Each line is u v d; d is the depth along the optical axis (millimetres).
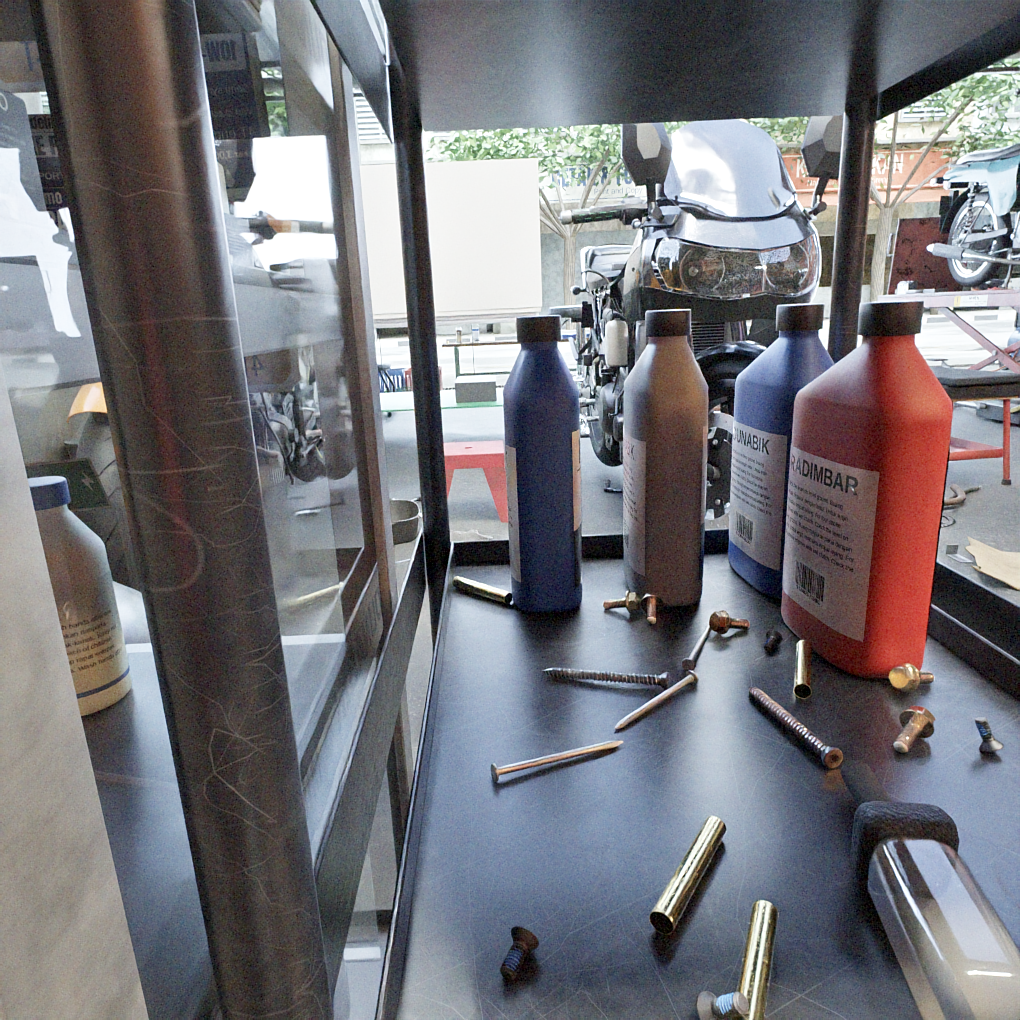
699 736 408
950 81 509
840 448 447
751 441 595
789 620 529
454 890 307
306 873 164
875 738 399
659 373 544
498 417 5043
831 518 463
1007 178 4189
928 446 417
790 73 495
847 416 439
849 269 628
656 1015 249
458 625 568
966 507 2448
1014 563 1914
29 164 250
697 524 564
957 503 2438
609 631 546
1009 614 476
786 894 297
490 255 3552
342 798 311
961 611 525
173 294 123
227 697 142
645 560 576
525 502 556
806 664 463
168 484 130
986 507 2438
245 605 141
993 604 491
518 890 305
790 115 607
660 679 457
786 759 385
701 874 301
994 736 396
